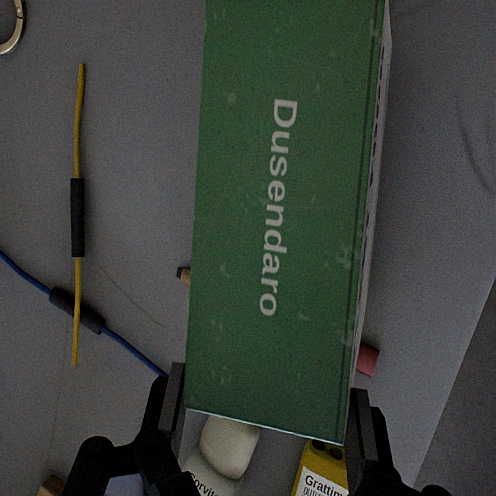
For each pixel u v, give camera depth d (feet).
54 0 1.496
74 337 1.533
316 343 0.768
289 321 0.772
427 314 1.382
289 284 0.767
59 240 1.567
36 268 1.591
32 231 1.582
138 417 1.574
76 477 0.686
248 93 0.751
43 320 1.604
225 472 1.403
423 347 1.392
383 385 1.423
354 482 0.789
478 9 1.287
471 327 1.369
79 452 0.714
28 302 1.608
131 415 1.578
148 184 1.496
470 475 3.834
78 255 1.509
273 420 0.792
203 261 0.789
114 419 1.591
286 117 0.744
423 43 1.318
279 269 0.767
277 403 0.788
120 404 1.582
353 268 0.747
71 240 1.513
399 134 1.351
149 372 1.553
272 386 0.787
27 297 1.607
